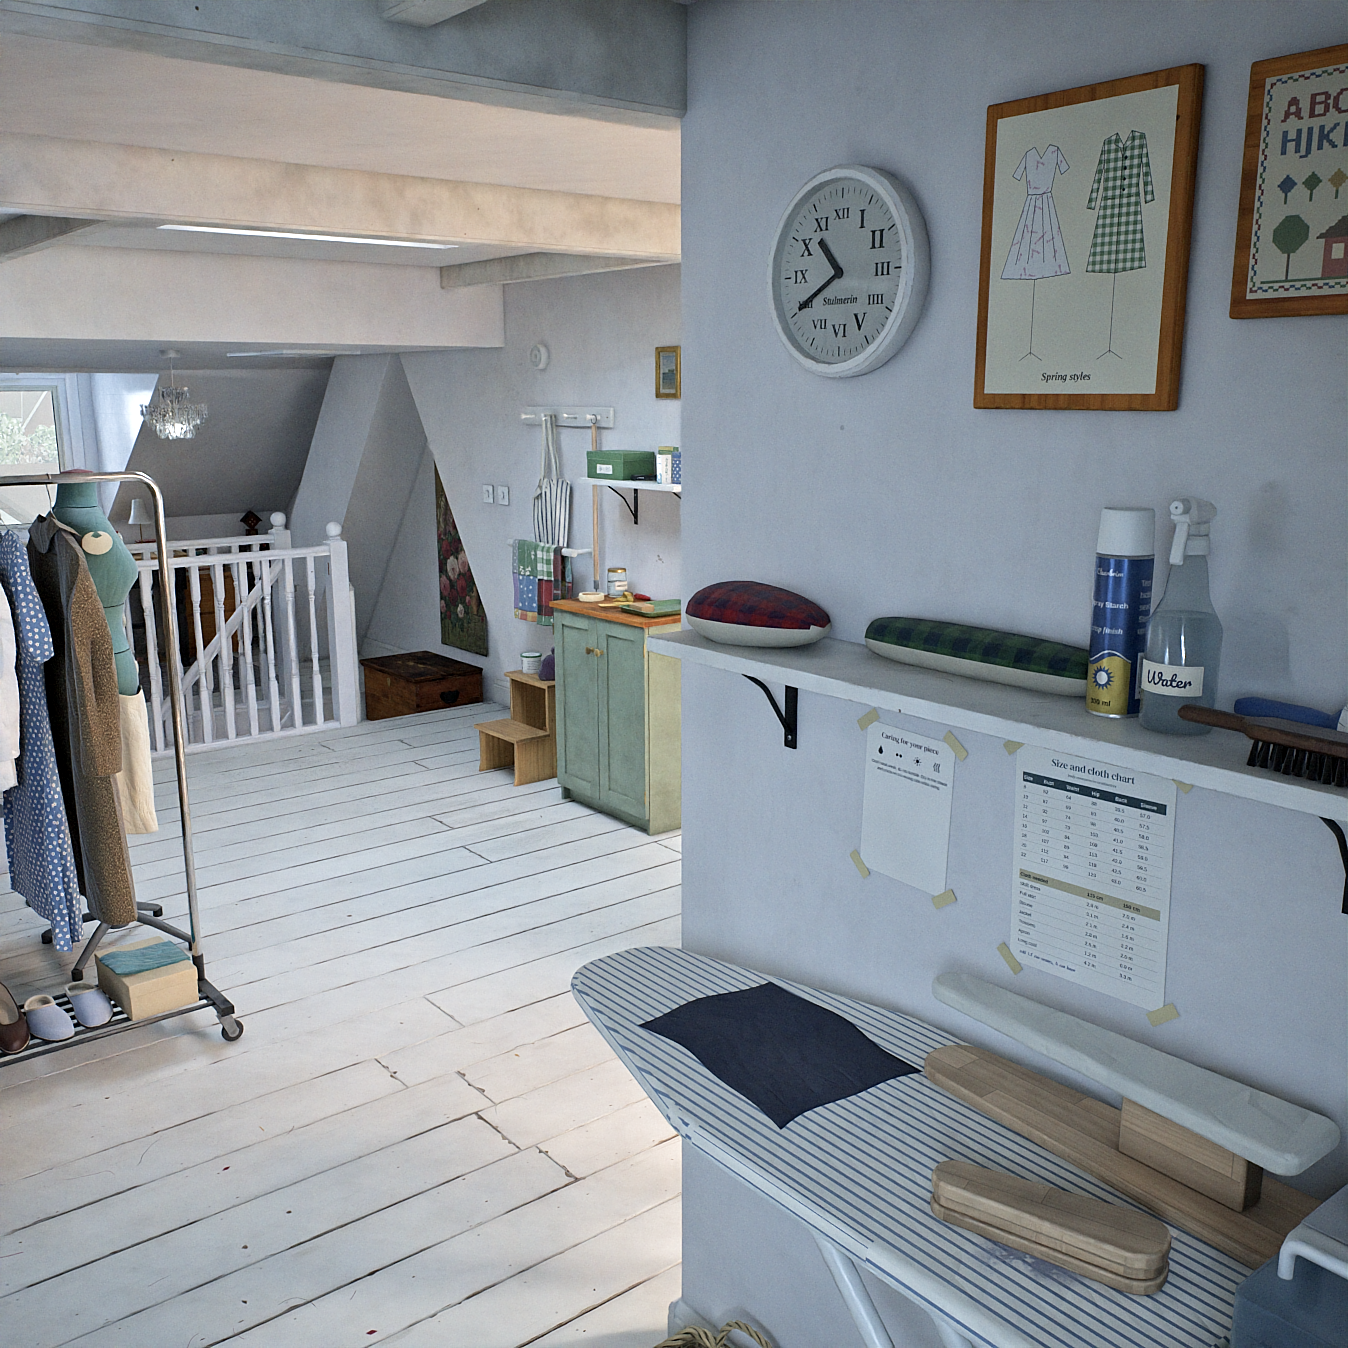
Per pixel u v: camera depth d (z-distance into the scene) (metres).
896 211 1.567
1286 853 1.339
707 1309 2.274
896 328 1.597
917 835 1.732
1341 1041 1.321
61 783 3.380
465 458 6.504
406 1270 2.608
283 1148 3.029
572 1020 3.638
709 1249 2.244
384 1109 3.192
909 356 1.632
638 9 1.809
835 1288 1.996
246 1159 2.986
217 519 9.040
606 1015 1.744
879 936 1.816
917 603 1.678
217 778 5.919
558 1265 2.621
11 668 2.947
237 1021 3.523
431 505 7.645
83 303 4.931
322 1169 2.947
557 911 4.399
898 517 1.683
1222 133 1.288
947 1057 1.599
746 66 1.783
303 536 8.190
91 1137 3.076
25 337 4.827
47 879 3.119
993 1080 1.546
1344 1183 1.339
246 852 4.969
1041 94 1.437
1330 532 1.260
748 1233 2.150
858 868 1.827
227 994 3.803
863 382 1.698
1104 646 1.352
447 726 6.820
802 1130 1.472
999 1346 1.154
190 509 8.843
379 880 4.682
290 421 8.312
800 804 1.906
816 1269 2.025
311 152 3.003
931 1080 1.571
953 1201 1.303
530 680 5.871
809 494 1.803
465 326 5.941
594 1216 2.776
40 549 3.189
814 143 1.707
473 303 5.947
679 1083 1.572
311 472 7.962
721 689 2.010
